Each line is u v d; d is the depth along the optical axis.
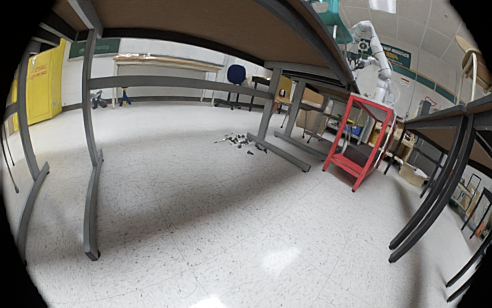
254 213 0.564
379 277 0.309
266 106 1.126
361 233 0.532
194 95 2.827
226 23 0.440
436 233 0.475
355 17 1.734
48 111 0.609
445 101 1.106
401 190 1.114
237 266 0.353
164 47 1.886
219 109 2.484
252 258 0.386
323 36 0.371
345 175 1.110
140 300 0.176
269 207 0.613
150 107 1.798
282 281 0.327
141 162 0.662
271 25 0.404
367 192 0.915
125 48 1.414
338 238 0.500
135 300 0.169
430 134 0.743
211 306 0.231
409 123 0.970
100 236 0.262
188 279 0.280
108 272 0.189
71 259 0.132
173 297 0.222
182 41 0.599
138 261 0.267
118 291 0.163
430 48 0.884
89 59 0.244
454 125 0.205
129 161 0.636
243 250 0.406
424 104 0.593
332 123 3.122
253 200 0.633
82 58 0.899
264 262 0.380
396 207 0.782
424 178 1.302
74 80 0.974
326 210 0.659
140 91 2.019
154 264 0.281
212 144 1.072
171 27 0.467
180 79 0.588
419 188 1.376
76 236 0.201
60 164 0.368
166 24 0.423
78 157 0.488
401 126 2.081
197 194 0.583
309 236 0.499
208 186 0.647
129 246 0.291
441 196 0.224
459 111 0.150
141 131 1.004
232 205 0.578
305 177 0.928
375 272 0.334
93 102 1.252
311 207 0.663
